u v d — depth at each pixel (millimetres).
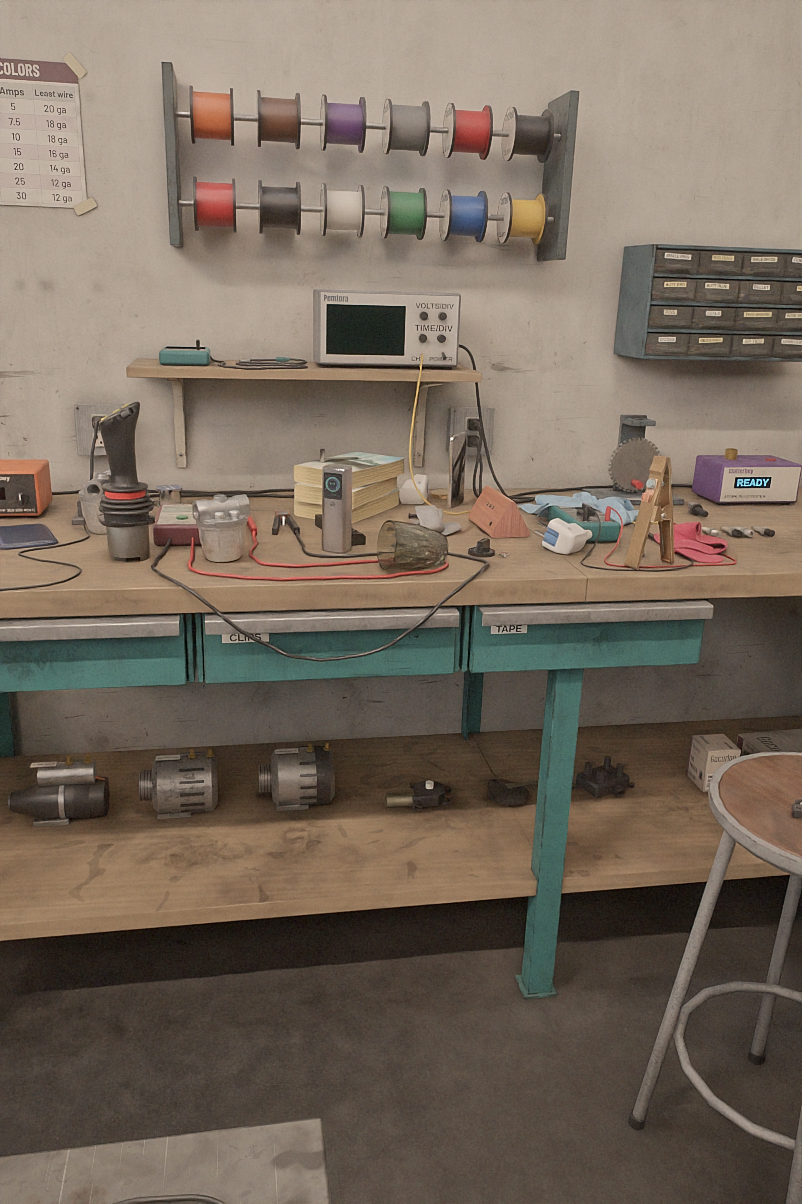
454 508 2030
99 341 2005
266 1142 568
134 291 1986
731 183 2126
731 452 2159
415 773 2188
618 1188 1489
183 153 1919
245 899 1724
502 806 2060
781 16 2032
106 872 1790
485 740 2358
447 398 2172
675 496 2161
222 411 2095
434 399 2168
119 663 1491
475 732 2399
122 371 2032
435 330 1951
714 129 2083
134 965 1936
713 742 2156
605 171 2071
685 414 2284
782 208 2164
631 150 2067
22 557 1582
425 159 2001
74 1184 538
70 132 1871
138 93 1872
